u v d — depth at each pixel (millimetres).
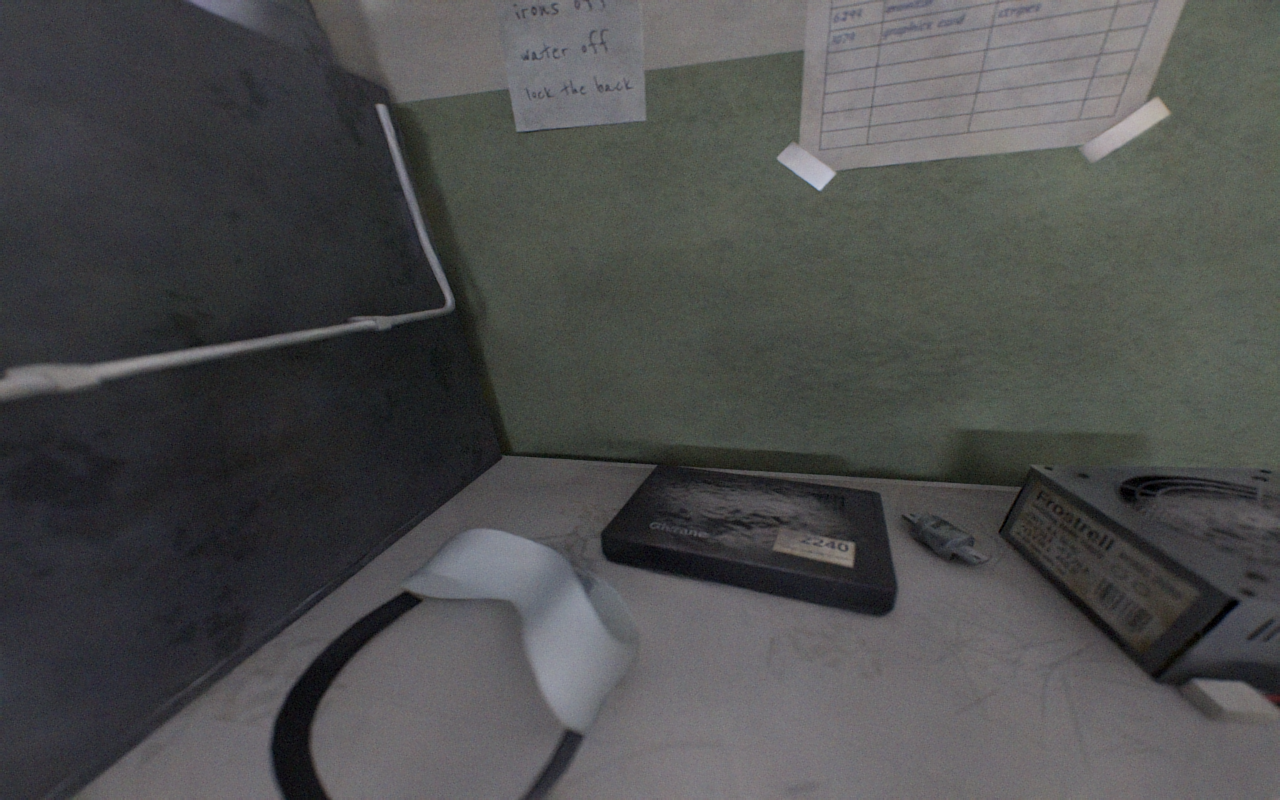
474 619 286
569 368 469
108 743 205
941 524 327
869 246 351
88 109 187
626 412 485
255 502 260
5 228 168
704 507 347
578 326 440
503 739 213
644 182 358
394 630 280
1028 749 200
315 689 233
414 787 195
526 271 419
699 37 302
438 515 407
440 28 329
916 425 426
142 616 214
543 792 179
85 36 185
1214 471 297
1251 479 286
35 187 175
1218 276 317
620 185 363
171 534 223
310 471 292
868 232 346
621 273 402
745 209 354
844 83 299
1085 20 263
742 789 189
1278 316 323
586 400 487
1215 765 191
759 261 373
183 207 220
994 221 326
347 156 303
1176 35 260
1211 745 199
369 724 222
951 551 317
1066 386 379
